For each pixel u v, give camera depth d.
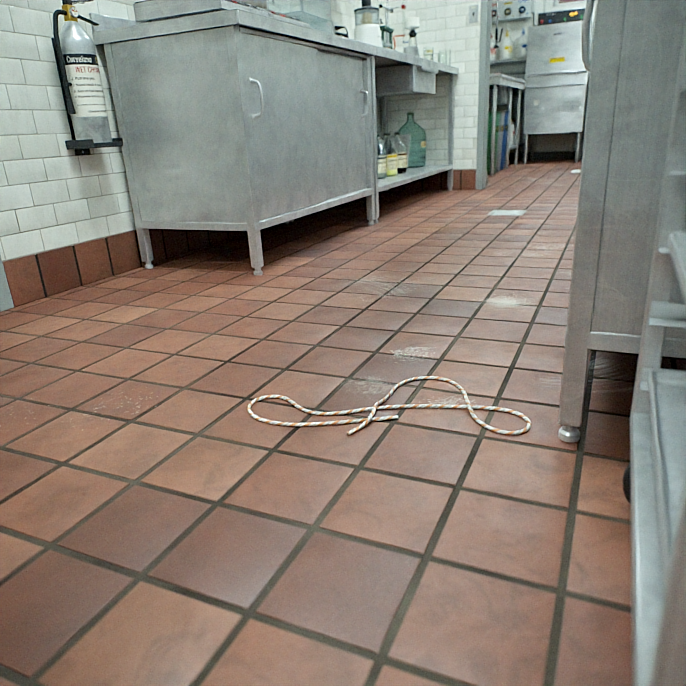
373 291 1.934
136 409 1.180
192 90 2.078
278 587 0.699
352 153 2.946
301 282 2.099
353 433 1.042
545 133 7.448
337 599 0.676
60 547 0.791
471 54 4.340
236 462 0.970
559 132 6.756
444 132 4.614
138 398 1.230
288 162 2.345
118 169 2.334
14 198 1.943
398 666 0.590
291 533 0.791
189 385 1.285
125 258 2.408
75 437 1.081
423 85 3.692
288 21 2.309
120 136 2.277
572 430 0.972
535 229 2.862
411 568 0.717
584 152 0.817
